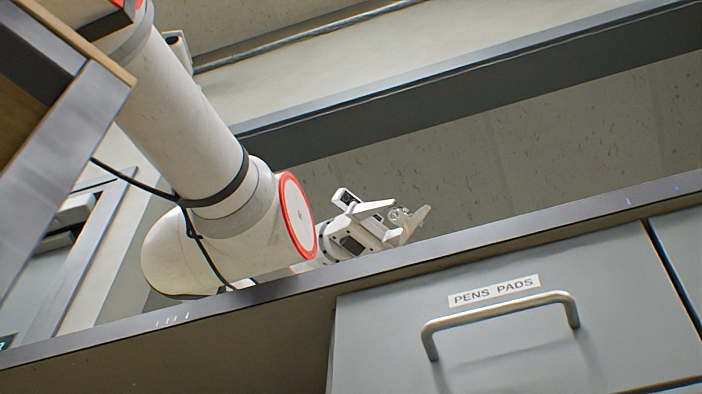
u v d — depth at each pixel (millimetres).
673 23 1934
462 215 3214
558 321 714
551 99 2931
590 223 802
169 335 894
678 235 754
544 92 2038
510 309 691
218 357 911
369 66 2246
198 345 901
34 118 586
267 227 944
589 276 748
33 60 525
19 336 1815
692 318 744
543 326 715
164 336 895
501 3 2309
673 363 634
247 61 2625
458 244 833
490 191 3151
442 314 772
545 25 2081
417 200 3180
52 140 471
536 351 693
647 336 666
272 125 2116
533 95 2043
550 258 788
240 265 977
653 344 657
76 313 1666
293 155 2151
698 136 3002
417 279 830
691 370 623
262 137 2123
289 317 876
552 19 2098
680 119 2965
